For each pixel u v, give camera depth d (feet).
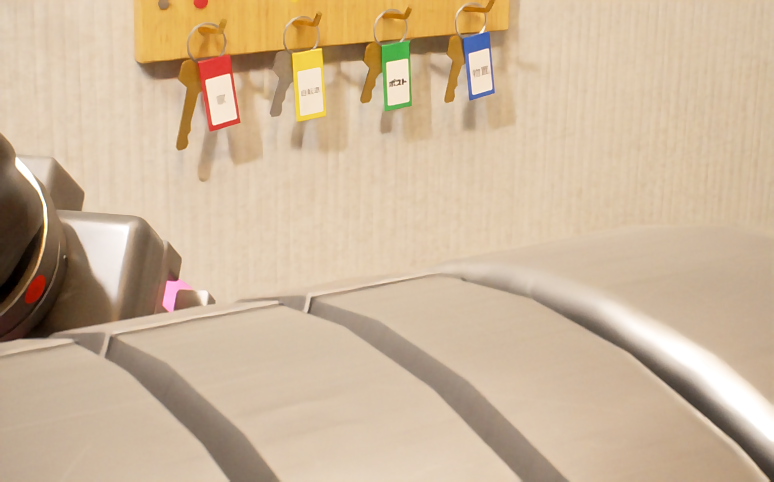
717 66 4.008
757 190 4.208
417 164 3.537
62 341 0.277
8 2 2.907
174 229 3.222
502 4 3.516
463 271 0.338
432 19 3.417
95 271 1.649
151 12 3.033
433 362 0.266
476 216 3.672
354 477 0.229
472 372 0.261
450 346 0.271
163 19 3.051
